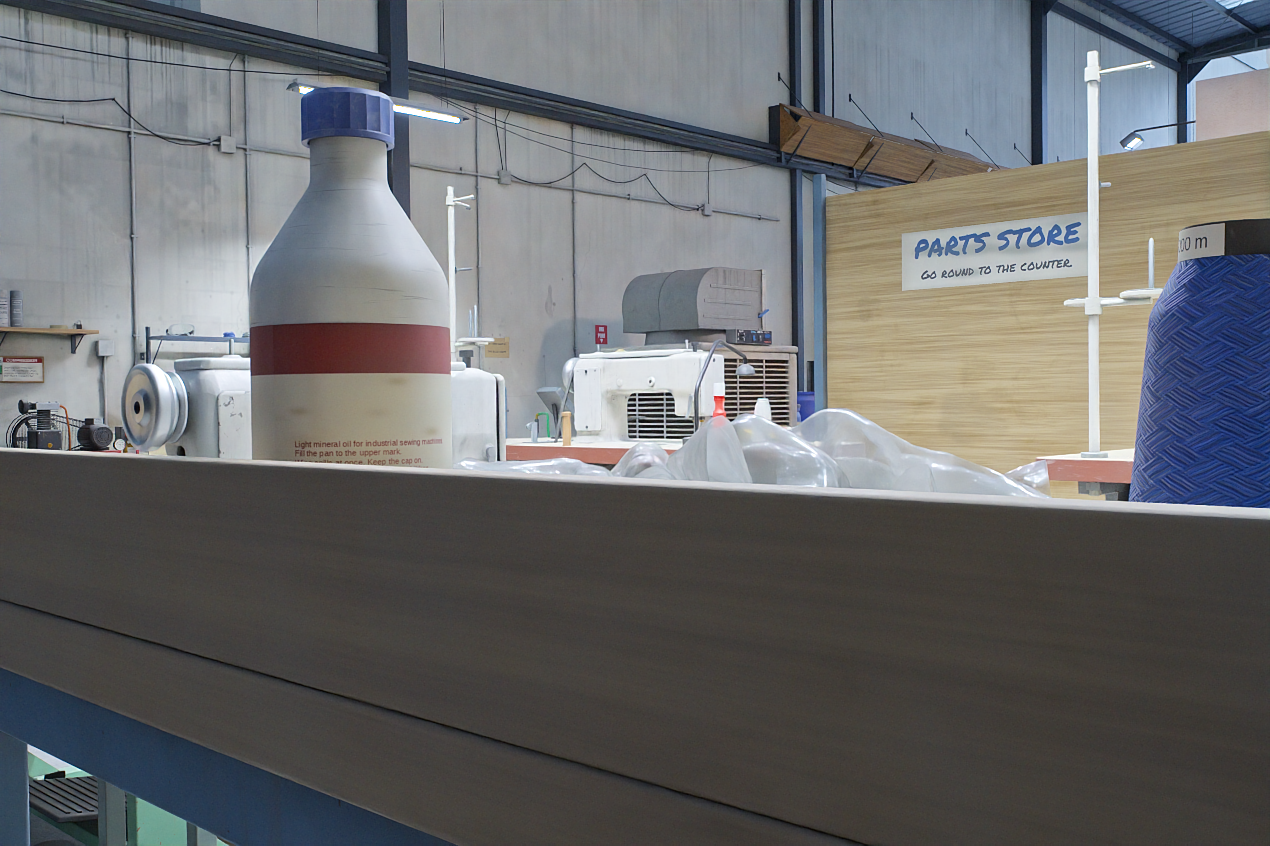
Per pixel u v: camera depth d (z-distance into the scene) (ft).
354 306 1.350
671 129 35.411
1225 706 0.550
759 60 38.788
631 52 34.627
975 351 13.597
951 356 13.803
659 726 0.791
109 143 24.105
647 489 0.794
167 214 24.958
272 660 1.126
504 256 31.341
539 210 32.185
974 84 48.601
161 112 24.854
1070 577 0.598
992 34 49.625
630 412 29.602
